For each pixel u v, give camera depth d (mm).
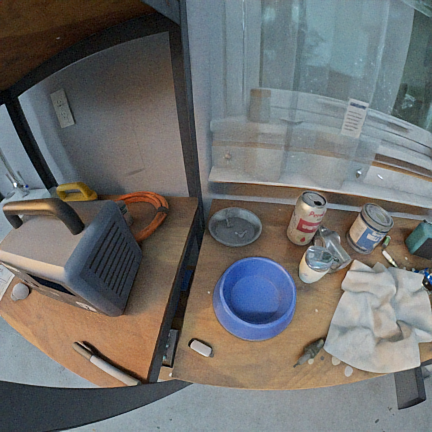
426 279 218
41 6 59
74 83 306
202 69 292
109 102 351
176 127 394
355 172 357
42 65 219
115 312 226
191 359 239
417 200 324
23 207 157
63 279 148
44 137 423
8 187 642
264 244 405
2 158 421
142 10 159
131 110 367
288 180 371
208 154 438
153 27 197
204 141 414
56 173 536
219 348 252
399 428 325
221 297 270
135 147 443
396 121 289
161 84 320
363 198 444
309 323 269
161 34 239
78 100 342
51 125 392
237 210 462
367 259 351
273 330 242
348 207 479
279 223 451
